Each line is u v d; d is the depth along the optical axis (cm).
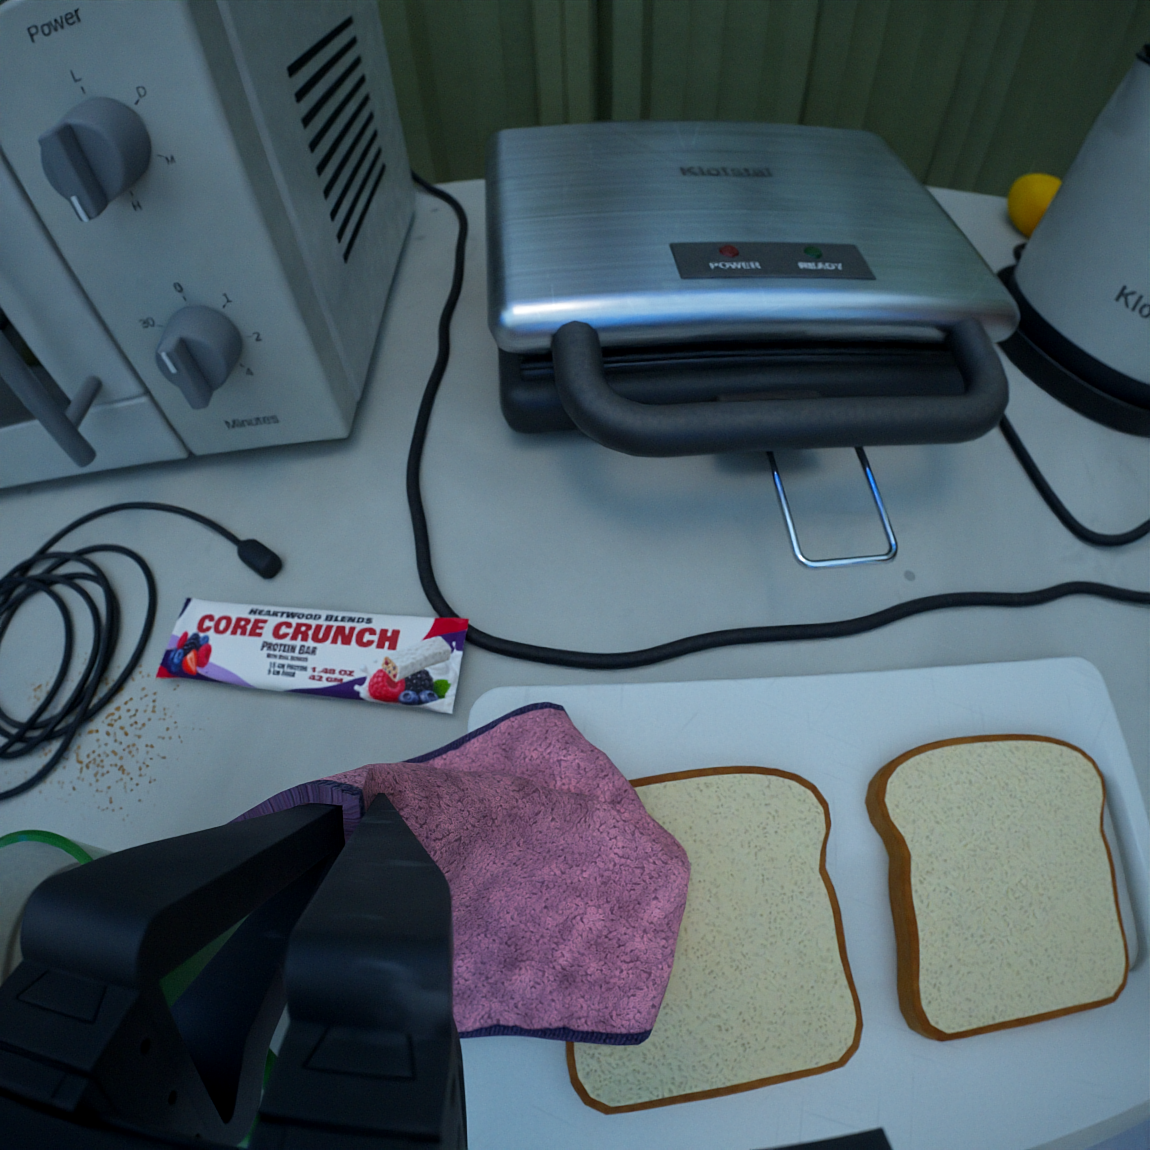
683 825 20.5
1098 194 26.1
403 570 29.4
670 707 24.2
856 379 29.8
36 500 34.0
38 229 19.5
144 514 32.5
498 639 26.5
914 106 56.1
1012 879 18.4
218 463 34.2
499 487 31.8
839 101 57.8
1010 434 31.9
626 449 24.4
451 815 15.0
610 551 29.4
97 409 28.6
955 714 23.1
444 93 58.1
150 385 27.7
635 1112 16.7
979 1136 14.8
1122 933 16.6
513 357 31.1
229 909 8.0
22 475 32.1
